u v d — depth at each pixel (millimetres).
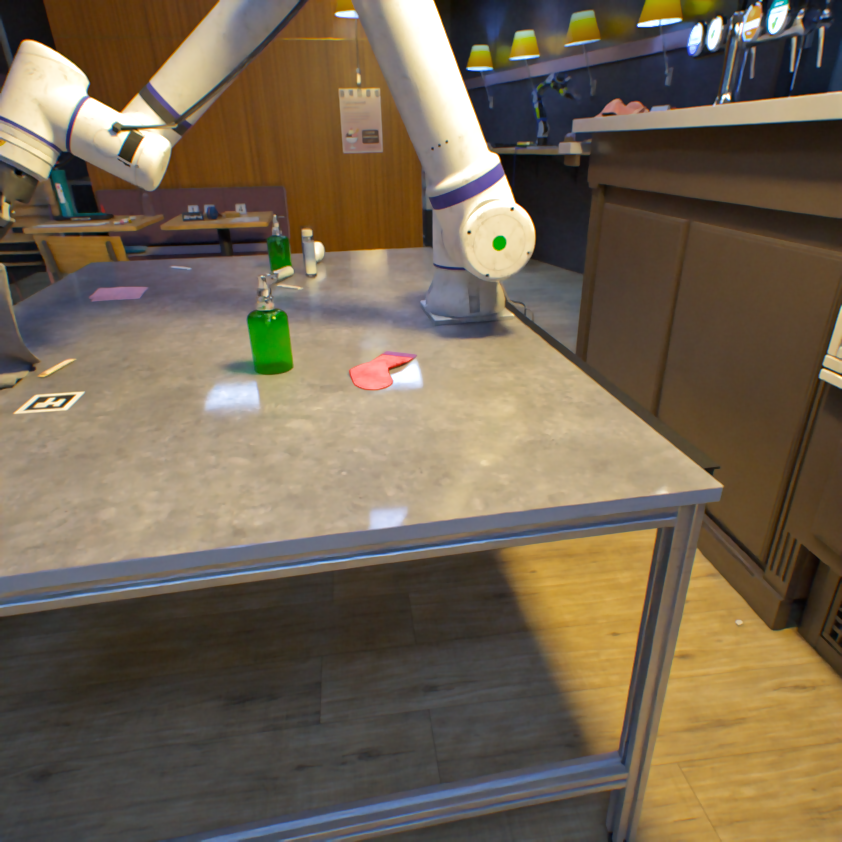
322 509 700
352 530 661
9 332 1076
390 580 1709
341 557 690
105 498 734
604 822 1103
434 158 1121
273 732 1281
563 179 5486
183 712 1332
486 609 1596
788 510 1442
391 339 1298
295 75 4261
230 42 1105
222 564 659
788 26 1652
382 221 4759
